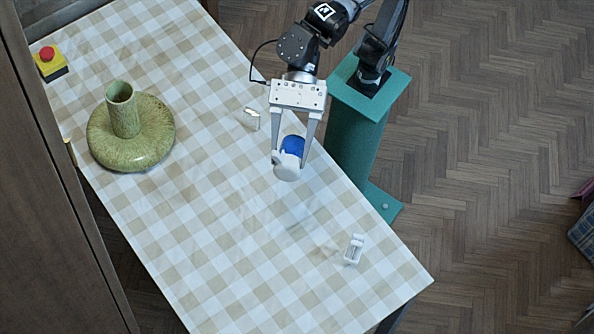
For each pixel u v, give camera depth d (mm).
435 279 2563
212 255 1749
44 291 1134
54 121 832
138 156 1807
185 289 1708
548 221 2669
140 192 1826
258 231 1779
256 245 1762
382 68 1843
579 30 3107
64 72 1984
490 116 2887
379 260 1745
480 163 2786
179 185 1836
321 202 1817
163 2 2114
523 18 3132
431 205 2701
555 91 2949
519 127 2864
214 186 1836
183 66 2007
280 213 1802
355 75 1946
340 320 1675
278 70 2982
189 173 1852
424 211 2689
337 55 3020
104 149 1816
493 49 3047
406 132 2849
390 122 2870
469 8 3152
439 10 3143
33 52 2029
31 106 789
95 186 1833
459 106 2908
